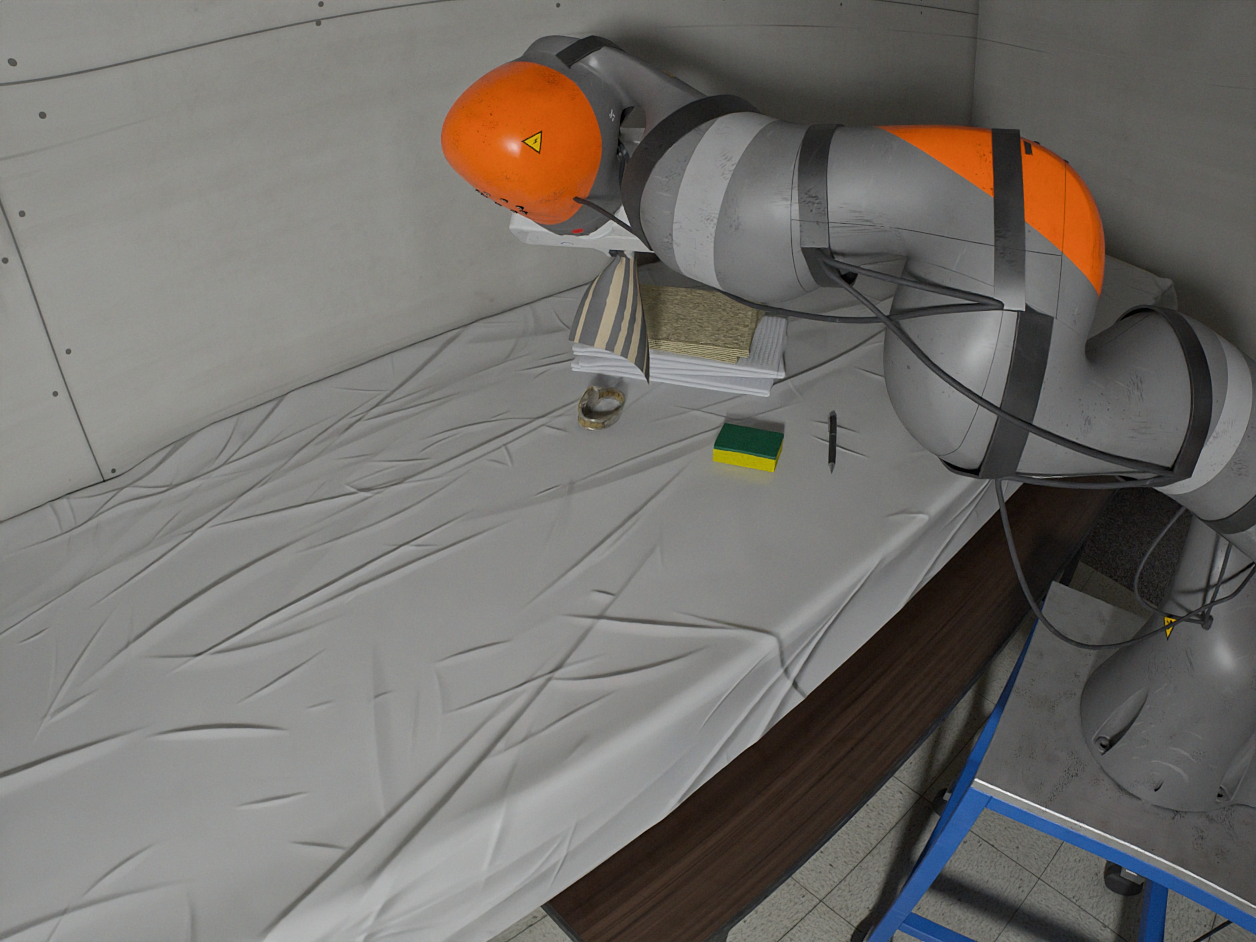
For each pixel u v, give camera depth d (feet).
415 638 2.433
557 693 2.240
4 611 2.436
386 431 3.451
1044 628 2.918
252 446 3.375
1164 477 1.486
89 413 3.017
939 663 3.497
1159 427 1.443
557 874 2.016
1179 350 1.447
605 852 2.151
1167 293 5.083
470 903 1.799
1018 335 1.352
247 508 2.999
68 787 1.842
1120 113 5.760
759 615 2.445
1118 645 1.881
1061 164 1.336
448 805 1.876
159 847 1.721
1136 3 5.204
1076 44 5.780
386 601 2.572
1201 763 2.030
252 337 3.471
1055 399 1.418
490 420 3.506
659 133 1.678
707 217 1.646
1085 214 1.314
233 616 2.494
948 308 1.399
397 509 2.985
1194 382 1.408
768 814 2.901
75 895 1.577
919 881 2.832
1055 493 4.544
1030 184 1.334
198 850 1.731
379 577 2.668
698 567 2.688
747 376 3.686
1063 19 5.757
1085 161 6.281
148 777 1.910
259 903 1.592
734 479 3.101
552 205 2.056
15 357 2.663
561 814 1.951
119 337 2.989
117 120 2.564
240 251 3.240
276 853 1.750
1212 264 5.635
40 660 2.251
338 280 3.659
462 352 4.044
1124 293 4.839
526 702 2.215
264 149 3.092
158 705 2.143
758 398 3.613
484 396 3.686
